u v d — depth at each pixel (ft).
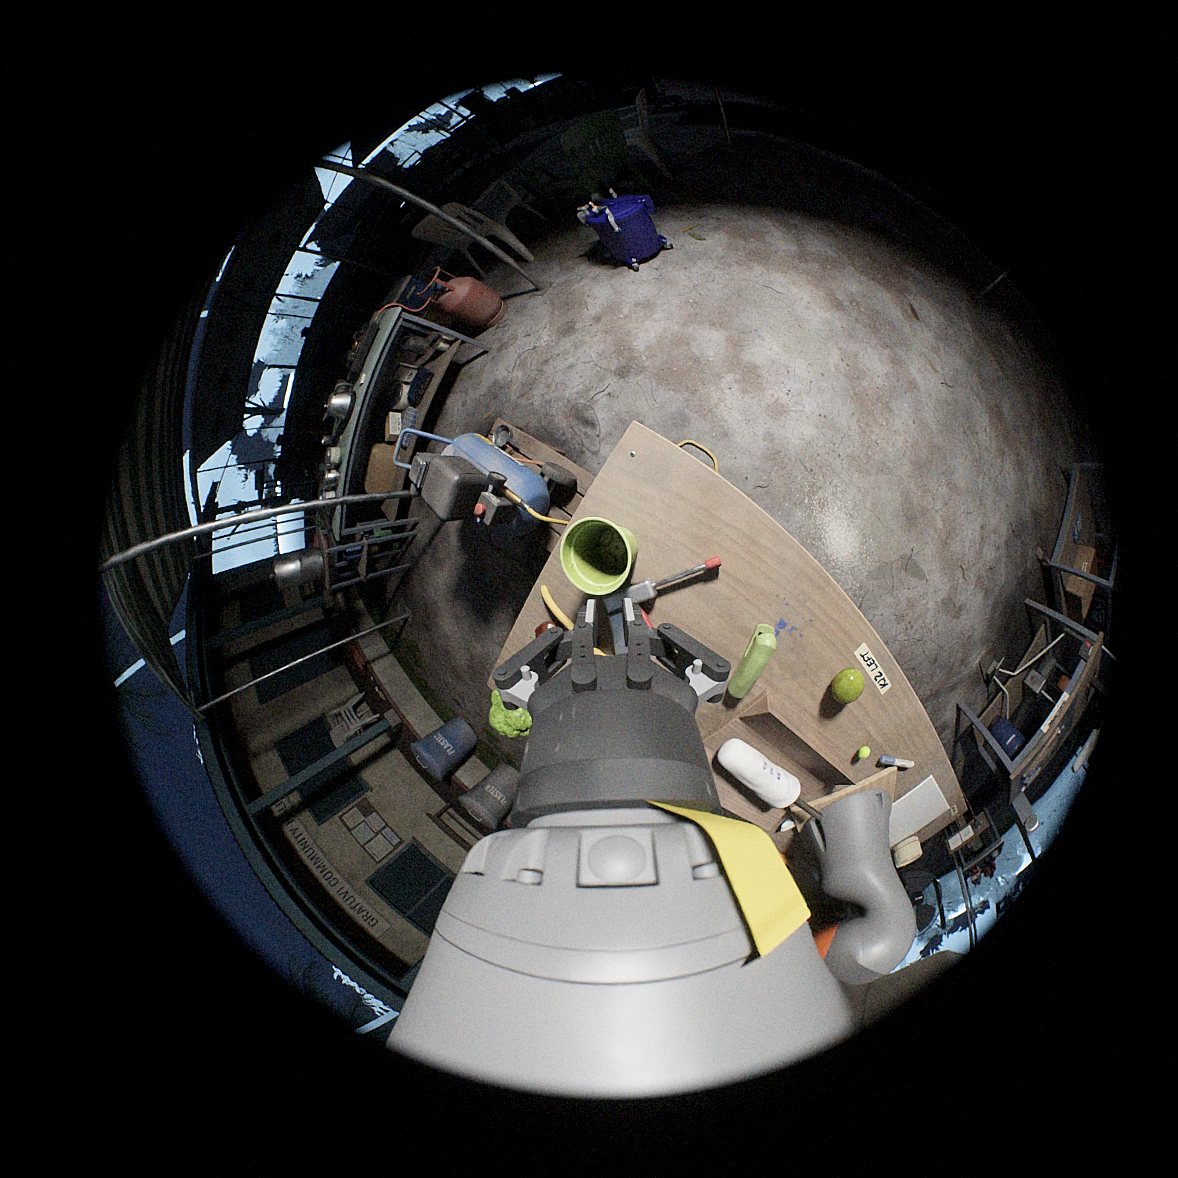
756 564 1.128
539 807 0.193
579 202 1.987
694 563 1.240
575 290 3.117
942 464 1.659
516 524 2.969
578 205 2.048
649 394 3.381
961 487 1.528
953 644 2.020
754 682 1.137
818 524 2.959
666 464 1.173
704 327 2.715
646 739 0.246
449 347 3.477
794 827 1.322
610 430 3.749
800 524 3.072
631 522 1.306
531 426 4.206
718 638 1.276
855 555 2.798
